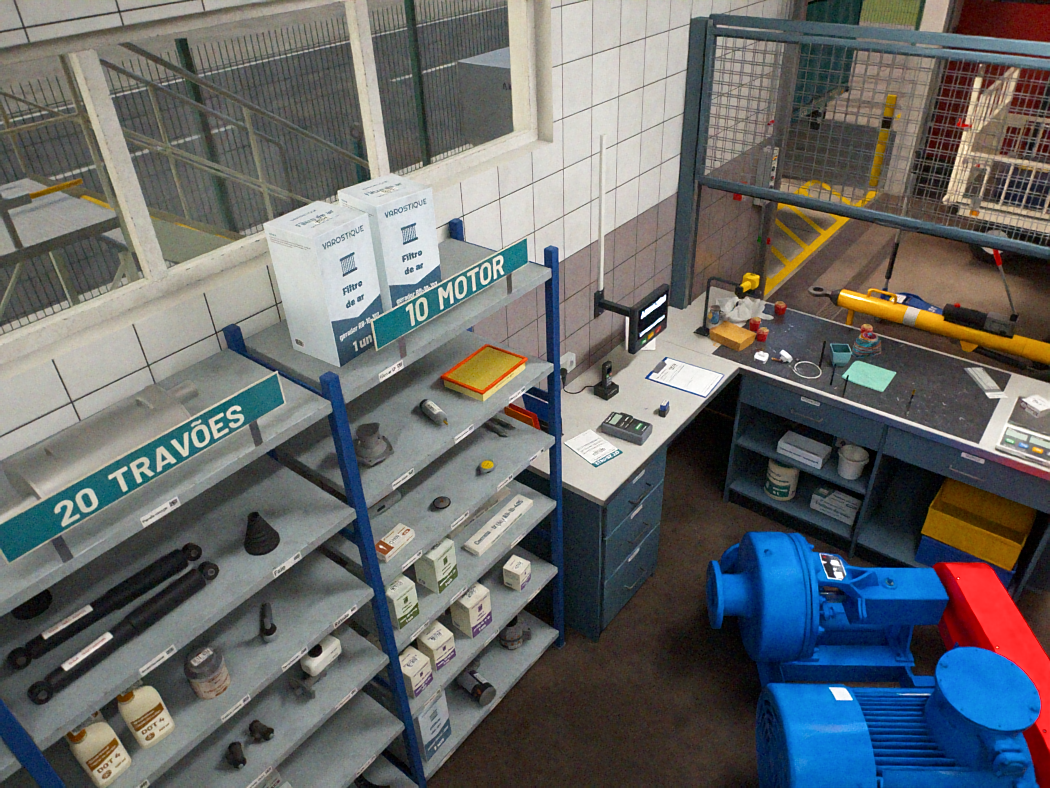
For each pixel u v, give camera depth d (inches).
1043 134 289.33
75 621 68.37
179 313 77.70
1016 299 240.83
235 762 83.73
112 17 63.65
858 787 94.04
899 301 229.00
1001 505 143.37
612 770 120.32
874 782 94.04
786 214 303.71
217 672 76.44
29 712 62.78
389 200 77.96
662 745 123.45
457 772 120.93
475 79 246.30
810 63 339.84
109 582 74.37
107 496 58.20
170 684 79.18
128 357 74.92
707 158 149.17
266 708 90.59
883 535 153.24
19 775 71.33
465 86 250.29
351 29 87.40
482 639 115.77
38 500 54.10
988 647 111.70
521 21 108.61
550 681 133.98
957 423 131.29
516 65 114.89
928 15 280.50
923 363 147.01
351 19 86.65
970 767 94.30
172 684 79.17
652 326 139.35
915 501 160.89
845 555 155.49
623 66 125.38
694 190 153.16
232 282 81.38
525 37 109.46
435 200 101.43
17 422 68.54
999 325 190.95
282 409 72.94
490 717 128.66
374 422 90.56
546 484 126.88
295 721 89.08
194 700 77.54
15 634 69.46
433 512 99.23
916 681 125.52
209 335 81.31
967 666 95.44
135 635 68.43
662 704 129.51
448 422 94.07
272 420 71.53
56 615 71.17
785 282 255.51
